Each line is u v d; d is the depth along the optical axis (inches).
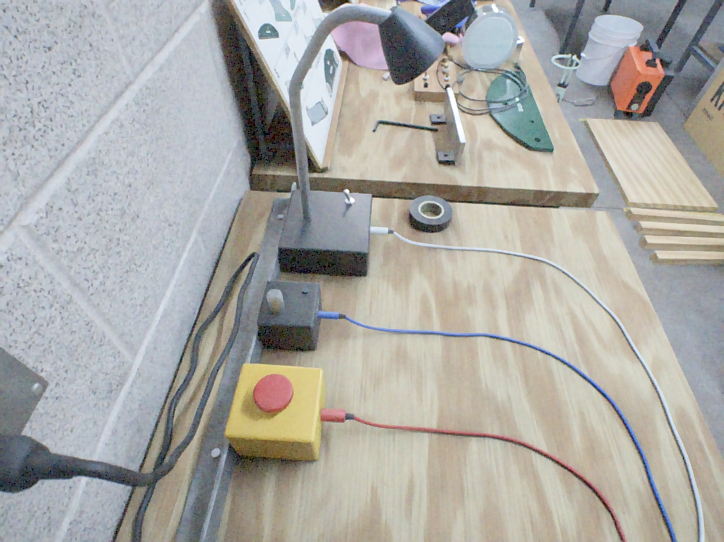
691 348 62.36
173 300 20.23
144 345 17.99
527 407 19.47
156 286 18.56
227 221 27.08
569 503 16.93
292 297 20.29
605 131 97.94
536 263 25.20
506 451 18.18
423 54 15.68
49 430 12.67
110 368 15.56
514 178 30.42
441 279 24.25
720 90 91.23
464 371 20.57
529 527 16.36
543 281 24.32
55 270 12.67
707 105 94.67
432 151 32.34
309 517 16.42
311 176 30.09
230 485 17.09
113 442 16.00
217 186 25.01
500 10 37.51
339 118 35.08
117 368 16.00
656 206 82.36
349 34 41.14
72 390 13.58
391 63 16.29
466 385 20.10
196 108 21.41
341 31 41.16
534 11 149.63
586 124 101.05
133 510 16.43
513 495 17.08
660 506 16.84
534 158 32.06
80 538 14.38
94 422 14.81
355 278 24.15
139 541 15.52
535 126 34.28
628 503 16.97
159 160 18.12
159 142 18.03
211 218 24.39
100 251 14.58
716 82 92.46
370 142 32.93
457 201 32.59
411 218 26.84
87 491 14.62
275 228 26.38
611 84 110.56
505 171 30.93
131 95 15.87
